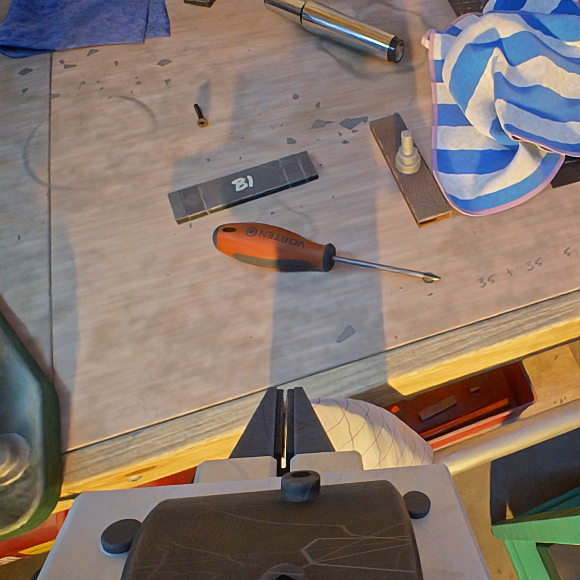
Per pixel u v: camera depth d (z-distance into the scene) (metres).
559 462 1.146
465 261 0.319
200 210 0.318
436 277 0.298
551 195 0.347
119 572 0.073
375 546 0.064
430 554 0.086
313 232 0.322
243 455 0.118
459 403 1.030
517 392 1.007
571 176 0.353
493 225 0.333
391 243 0.322
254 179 0.332
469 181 0.345
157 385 0.272
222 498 0.070
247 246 0.288
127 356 0.279
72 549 0.075
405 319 0.299
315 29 0.392
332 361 0.284
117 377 0.273
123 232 0.314
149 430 0.262
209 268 0.306
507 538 0.889
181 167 0.339
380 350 0.289
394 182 0.344
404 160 0.329
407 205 0.336
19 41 0.371
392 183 0.343
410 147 0.323
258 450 0.121
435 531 0.091
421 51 0.405
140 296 0.295
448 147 0.358
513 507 1.098
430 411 0.998
